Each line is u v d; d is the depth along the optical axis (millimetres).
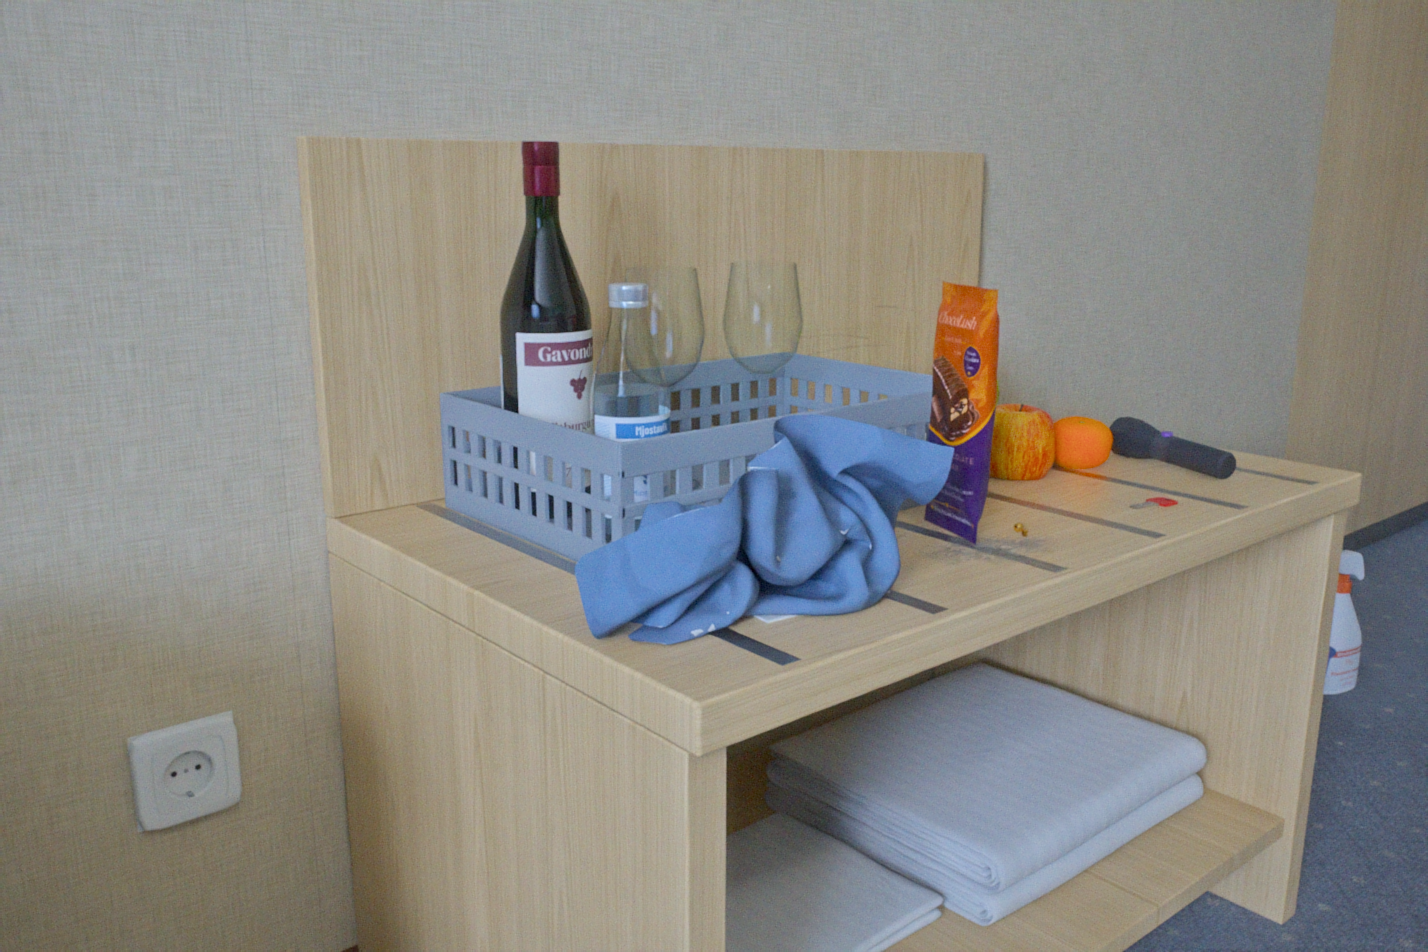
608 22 1128
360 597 1000
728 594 778
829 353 1369
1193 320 1911
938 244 1455
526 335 970
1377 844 1465
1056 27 1556
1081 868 1161
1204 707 1336
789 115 1292
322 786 1081
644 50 1159
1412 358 2520
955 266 1483
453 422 1024
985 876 1089
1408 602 2302
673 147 1178
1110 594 930
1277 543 1246
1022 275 1605
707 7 1198
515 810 850
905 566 906
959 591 852
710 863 711
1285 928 1301
